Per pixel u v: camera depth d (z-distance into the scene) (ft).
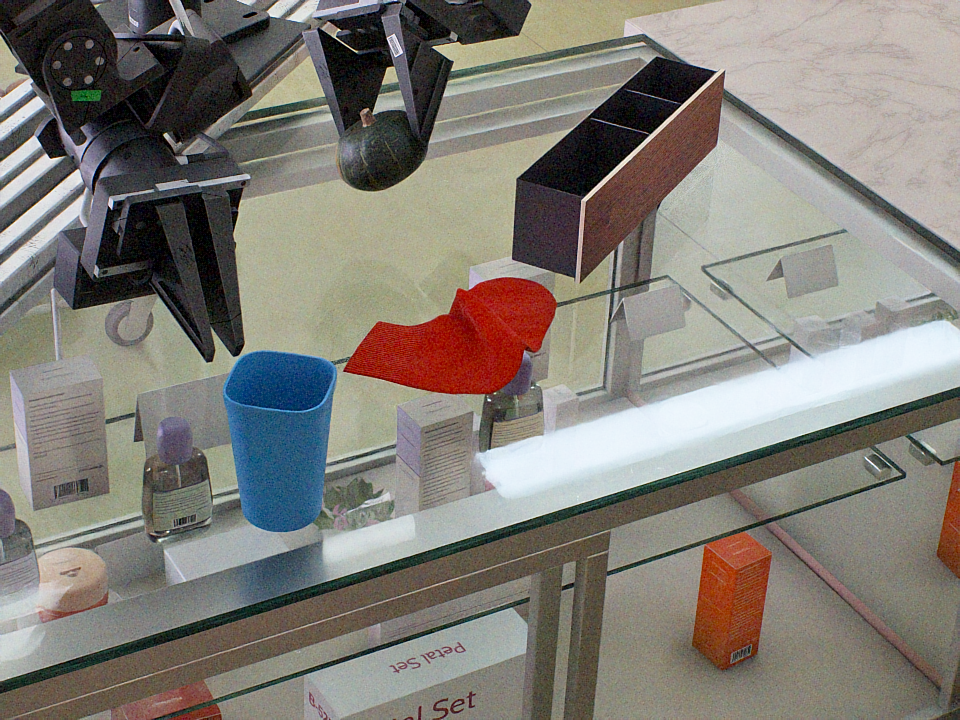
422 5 5.171
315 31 5.317
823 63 6.390
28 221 5.099
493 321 4.881
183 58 4.474
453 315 5.024
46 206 5.165
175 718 5.456
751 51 6.441
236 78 4.614
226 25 5.987
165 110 4.535
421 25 5.256
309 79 13.166
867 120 6.071
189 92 4.550
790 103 6.143
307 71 13.263
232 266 4.430
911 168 5.827
